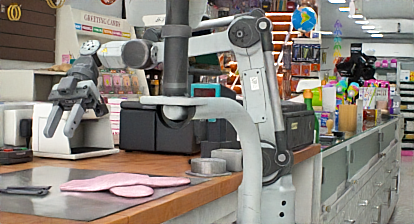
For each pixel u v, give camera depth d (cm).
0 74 476.7
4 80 475.6
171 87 76.7
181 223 111.8
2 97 476.6
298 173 220.3
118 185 106.3
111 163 147.2
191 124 166.5
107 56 118.7
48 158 152.8
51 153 151.1
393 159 537.9
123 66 119.4
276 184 106.4
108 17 625.5
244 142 92.1
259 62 107.9
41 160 148.3
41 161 146.4
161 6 81.0
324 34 1426.6
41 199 97.3
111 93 605.1
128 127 171.4
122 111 171.7
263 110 107.5
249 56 108.5
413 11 961.8
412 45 1425.9
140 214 91.8
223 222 141.3
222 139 151.1
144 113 170.0
